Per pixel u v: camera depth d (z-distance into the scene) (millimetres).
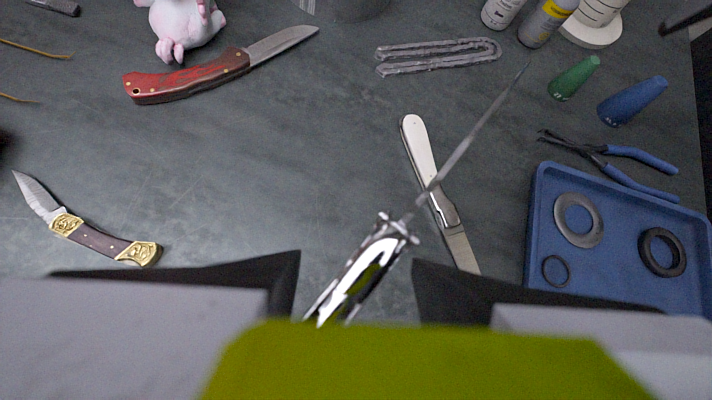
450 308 81
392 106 373
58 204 273
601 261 362
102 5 340
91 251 273
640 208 393
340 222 321
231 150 321
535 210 345
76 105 305
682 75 488
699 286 373
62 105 303
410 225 334
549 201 372
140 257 268
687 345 54
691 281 377
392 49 390
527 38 432
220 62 330
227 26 362
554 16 397
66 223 265
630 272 365
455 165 366
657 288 366
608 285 355
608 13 443
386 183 343
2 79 299
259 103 342
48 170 285
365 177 340
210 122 326
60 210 271
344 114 358
